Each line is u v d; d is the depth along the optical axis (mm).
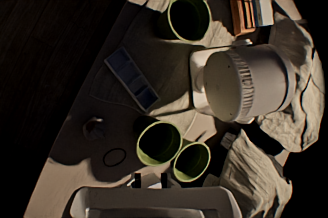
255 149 503
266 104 324
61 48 1112
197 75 496
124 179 493
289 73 305
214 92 414
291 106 495
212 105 438
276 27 521
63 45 1114
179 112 518
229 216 150
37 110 1124
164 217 84
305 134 578
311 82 543
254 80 306
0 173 1093
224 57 339
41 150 1173
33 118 1123
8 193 1131
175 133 406
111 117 449
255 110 332
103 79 424
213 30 512
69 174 435
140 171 507
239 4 505
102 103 434
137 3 421
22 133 1112
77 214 161
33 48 1053
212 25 507
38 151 1167
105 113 441
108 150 461
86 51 1170
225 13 517
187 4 387
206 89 459
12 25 985
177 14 437
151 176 503
